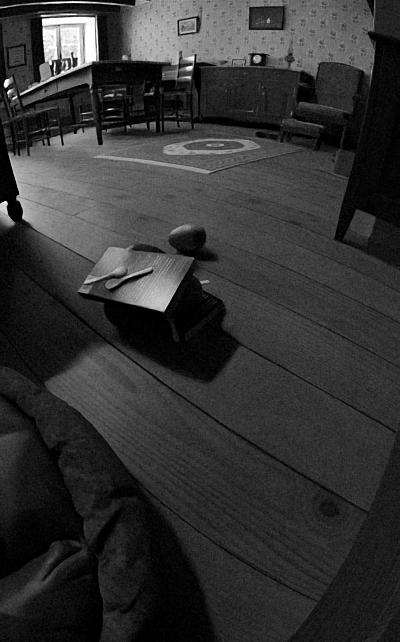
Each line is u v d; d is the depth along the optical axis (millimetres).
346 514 264
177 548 245
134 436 339
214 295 538
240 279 577
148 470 309
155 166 1262
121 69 1670
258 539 252
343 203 648
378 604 112
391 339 468
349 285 581
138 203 879
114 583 145
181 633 173
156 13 2378
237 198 925
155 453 324
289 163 1448
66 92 2094
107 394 380
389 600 106
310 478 301
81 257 634
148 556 177
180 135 2169
